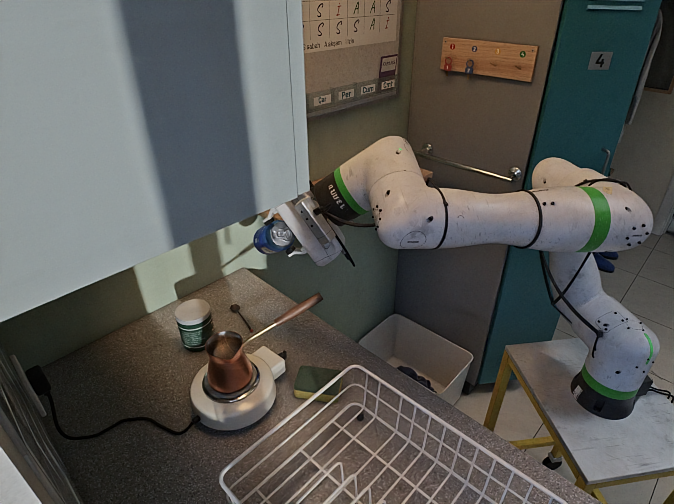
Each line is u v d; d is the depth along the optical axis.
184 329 0.993
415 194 0.696
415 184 0.713
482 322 1.796
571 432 1.054
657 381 2.070
